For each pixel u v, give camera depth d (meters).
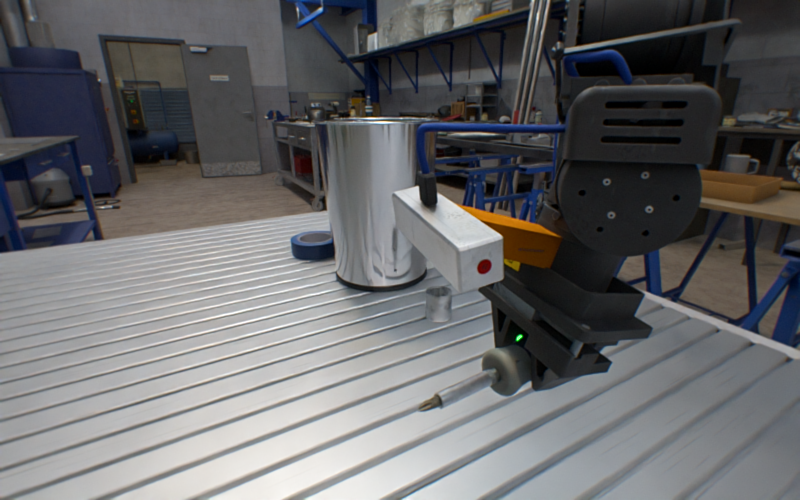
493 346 0.601
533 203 1.771
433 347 0.600
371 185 0.700
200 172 7.310
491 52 5.690
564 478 0.388
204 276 0.855
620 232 0.186
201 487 0.381
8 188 4.573
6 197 1.880
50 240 2.969
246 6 6.376
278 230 1.170
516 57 5.302
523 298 0.261
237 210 4.619
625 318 0.257
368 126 0.662
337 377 0.535
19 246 1.951
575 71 0.216
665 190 0.177
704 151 0.163
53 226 3.318
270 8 6.542
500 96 5.674
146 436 0.441
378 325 0.661
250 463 0.406
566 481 0.385
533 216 1.779
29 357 0.581
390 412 0.473
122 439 0.437
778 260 3.056
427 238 0.213
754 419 0.459
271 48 6.708
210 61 6.251
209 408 0.481
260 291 0.784
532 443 0.429
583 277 0.248
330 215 0.777
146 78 8.321
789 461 0.405
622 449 0.420
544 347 0.244
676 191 0.176
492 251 0.188
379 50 7.307
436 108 7.099
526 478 0.400
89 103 4.894
